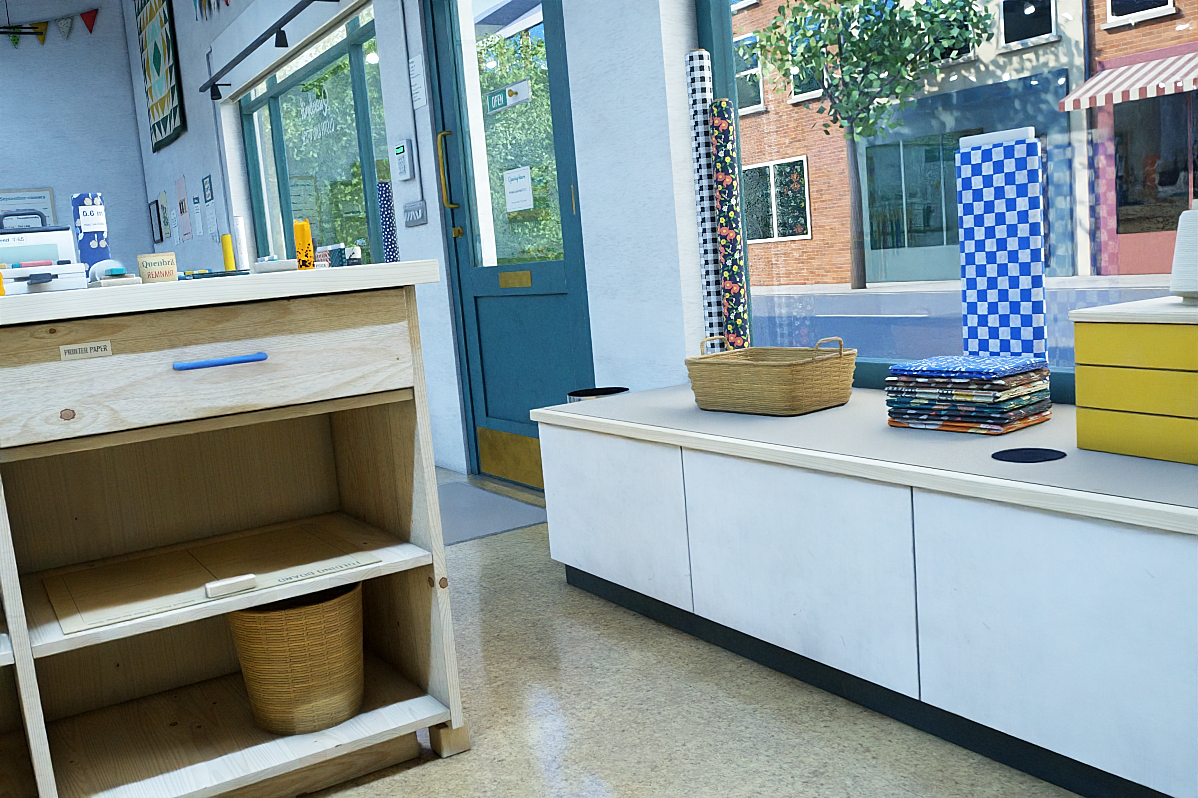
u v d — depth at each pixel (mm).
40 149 9545
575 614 2705
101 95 9784
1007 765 1750
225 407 1666
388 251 4994
